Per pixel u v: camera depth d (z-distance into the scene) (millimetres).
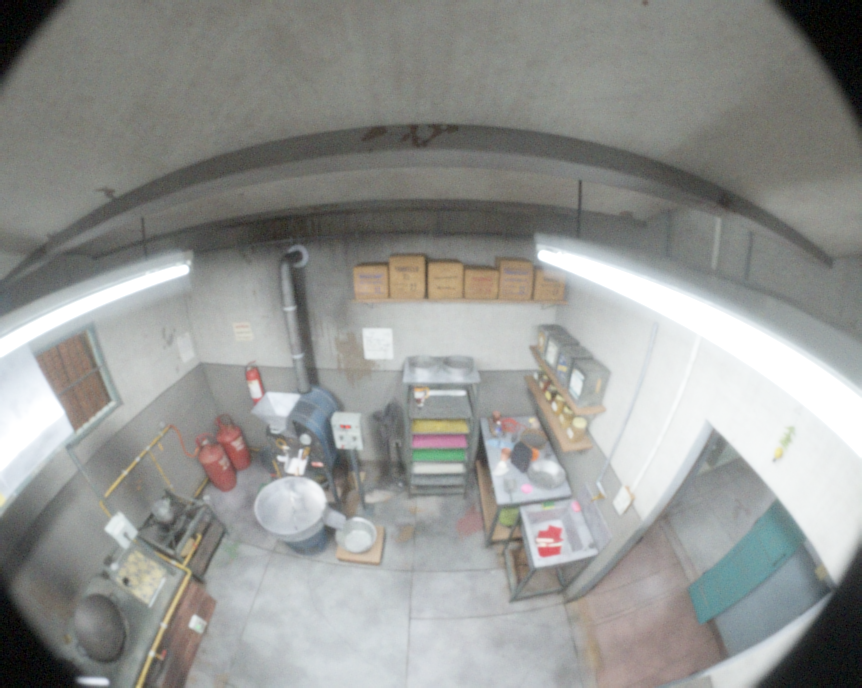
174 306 2423
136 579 954
